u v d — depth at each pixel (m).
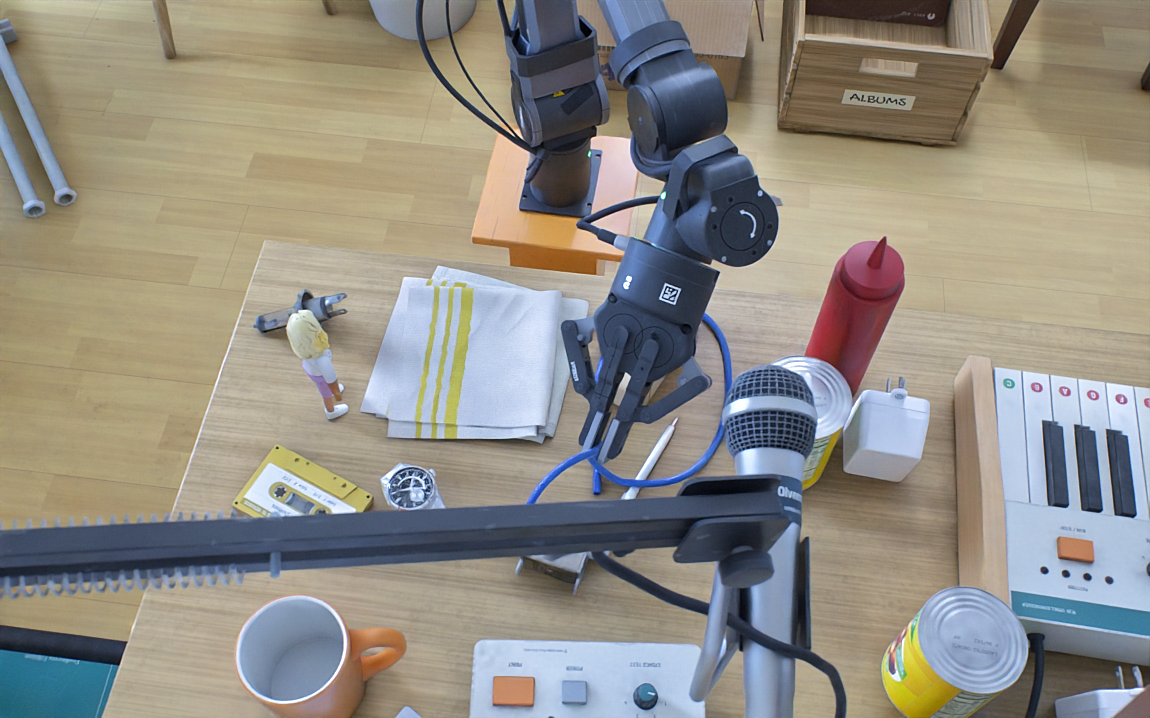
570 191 1.137
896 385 0.981
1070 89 2.200
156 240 1.987
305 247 1.057
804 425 0.575
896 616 0.870
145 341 1.875
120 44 2.249
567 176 1.115
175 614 0.867
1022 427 0.906
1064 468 0.874
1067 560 0.828
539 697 0.788
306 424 0.956
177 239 1.989
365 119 2.145
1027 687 0.841
